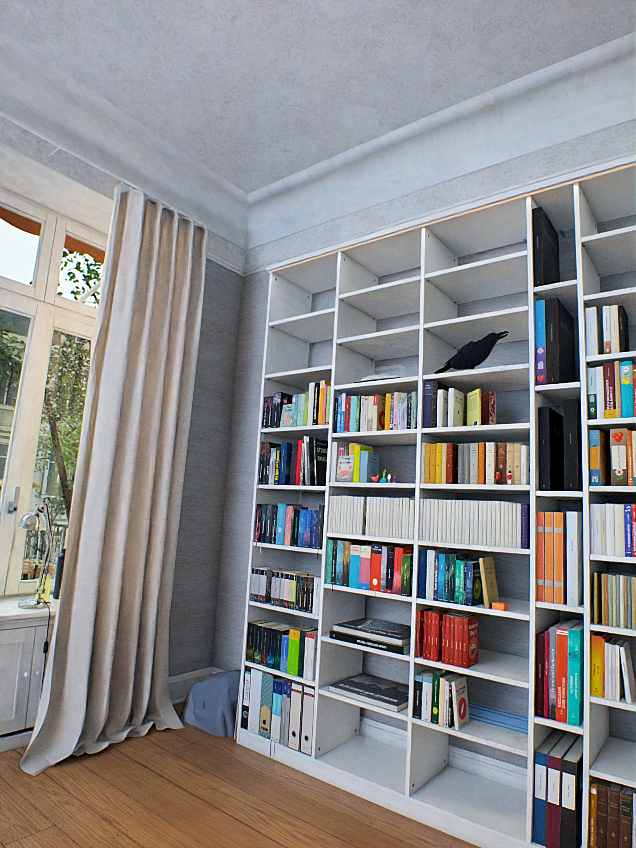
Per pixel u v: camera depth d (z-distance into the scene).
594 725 1.925
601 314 2.236
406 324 3.098
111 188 3.198
